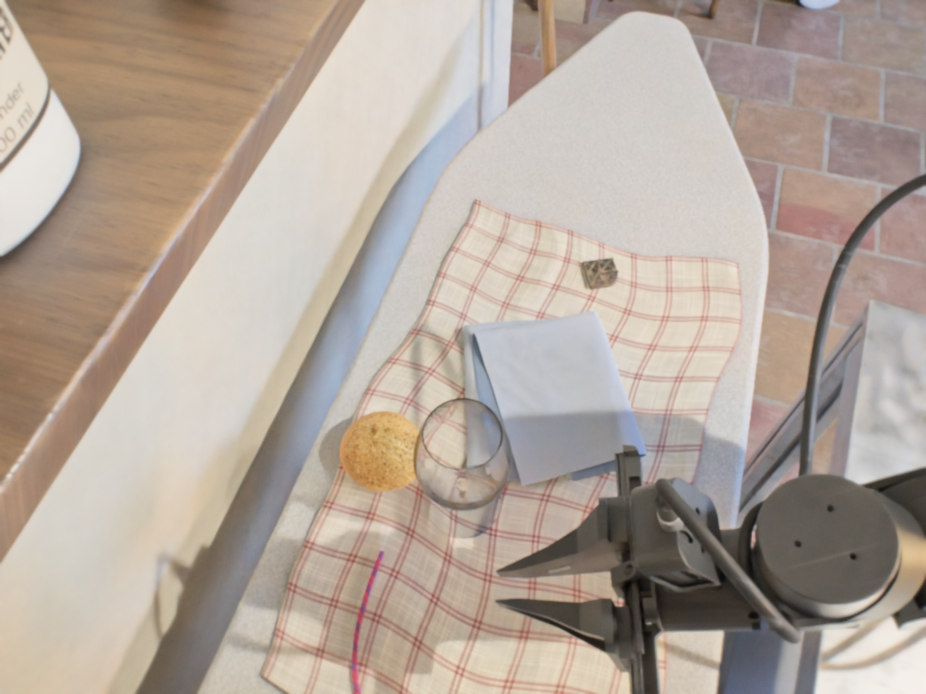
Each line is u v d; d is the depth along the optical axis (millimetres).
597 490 654
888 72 2307
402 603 602
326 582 611
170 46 321
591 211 831
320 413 917
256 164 307
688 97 932
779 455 1015
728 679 1151
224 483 705
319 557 623
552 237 808
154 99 303
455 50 1084
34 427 224
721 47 2379
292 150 667
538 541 630
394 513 644
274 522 859
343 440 656
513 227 817
